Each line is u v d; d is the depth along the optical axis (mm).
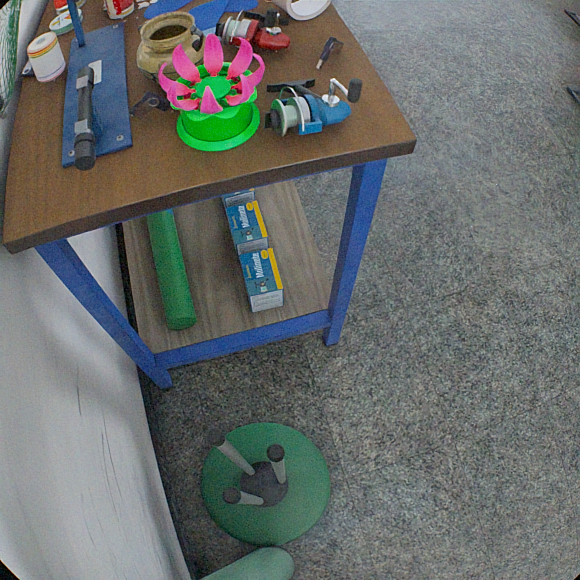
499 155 1714
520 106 1842
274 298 1181
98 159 603
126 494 846
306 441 1242
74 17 640
